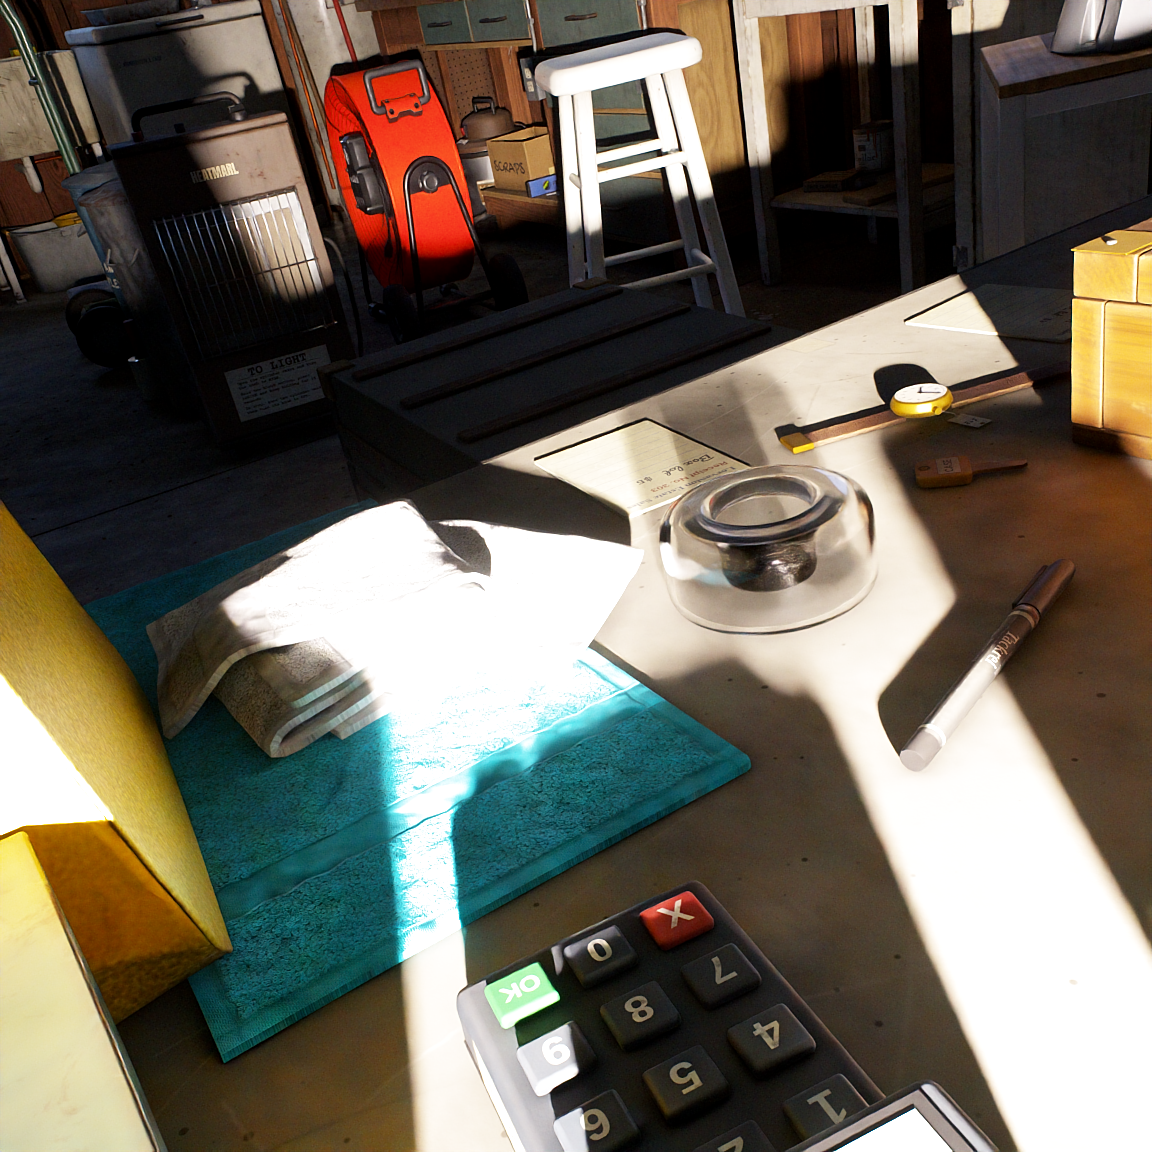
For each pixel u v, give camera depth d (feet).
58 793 1.269
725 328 5.834
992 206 7.149
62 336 16.348
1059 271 3.133
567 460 2.664
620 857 1.508
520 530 2.194
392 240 14.239
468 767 1.712
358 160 12.864
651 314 6.191
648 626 1.984
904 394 2.529
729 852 1.480
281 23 19.924
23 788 1.253
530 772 1.674
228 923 1.526
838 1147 0.910
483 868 1.519
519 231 16.806
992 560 1.965
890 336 2.972
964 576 1.938
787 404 2.720
